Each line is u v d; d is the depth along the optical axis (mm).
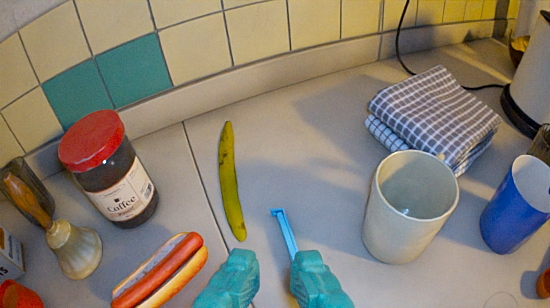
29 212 223
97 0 294
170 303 269
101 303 262
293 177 379
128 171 290
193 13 374
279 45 470
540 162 238
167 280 285
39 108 340
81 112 385
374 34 531
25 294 211
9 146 338
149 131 460
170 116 460
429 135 321
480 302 231
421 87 381
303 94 502
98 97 386
